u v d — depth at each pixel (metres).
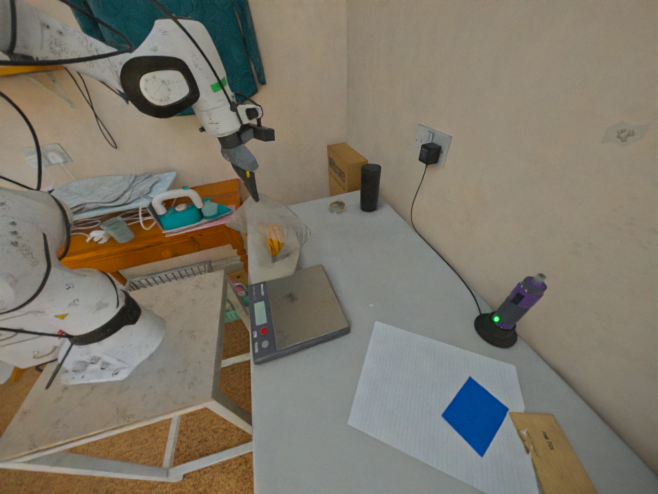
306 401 0.429
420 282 0.614
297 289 0.593
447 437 0.371
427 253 0.693
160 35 0.352
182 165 1.152
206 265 1.578
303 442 0.384
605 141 0.314
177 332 0.576
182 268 1.452
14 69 0.700
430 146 0.603
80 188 0.971
